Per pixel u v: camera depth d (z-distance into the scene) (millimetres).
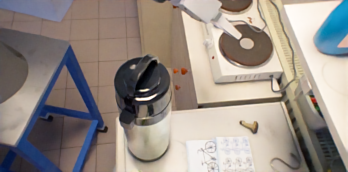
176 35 1462
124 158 867
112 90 1946
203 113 953
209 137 912
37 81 982
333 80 475
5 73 907
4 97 930
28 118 915
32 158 991
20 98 948
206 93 990
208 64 1052
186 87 1243
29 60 1022
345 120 440
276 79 1066
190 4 573
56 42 1067
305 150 919
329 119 446
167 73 583
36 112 955
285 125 947
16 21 2200
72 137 1769
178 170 855
